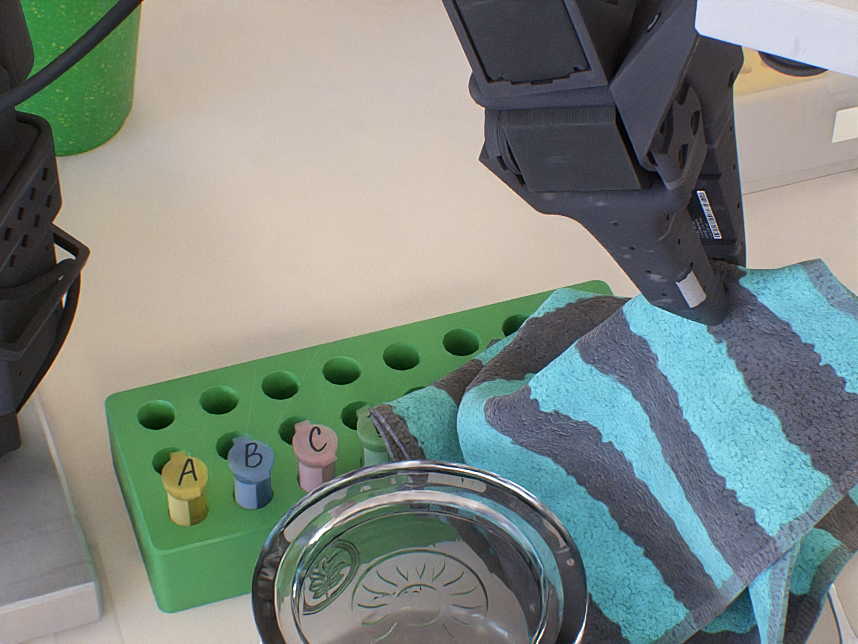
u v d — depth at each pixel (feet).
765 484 2.025
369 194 2.701
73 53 1.716
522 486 2.238
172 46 2.879
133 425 2.338
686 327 2.022
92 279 2.606
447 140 2.765
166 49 2.875
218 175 2.722
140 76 2.841
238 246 2.643
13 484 2.329
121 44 2.650
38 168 2.160
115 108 2.719
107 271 2.615
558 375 2.132
